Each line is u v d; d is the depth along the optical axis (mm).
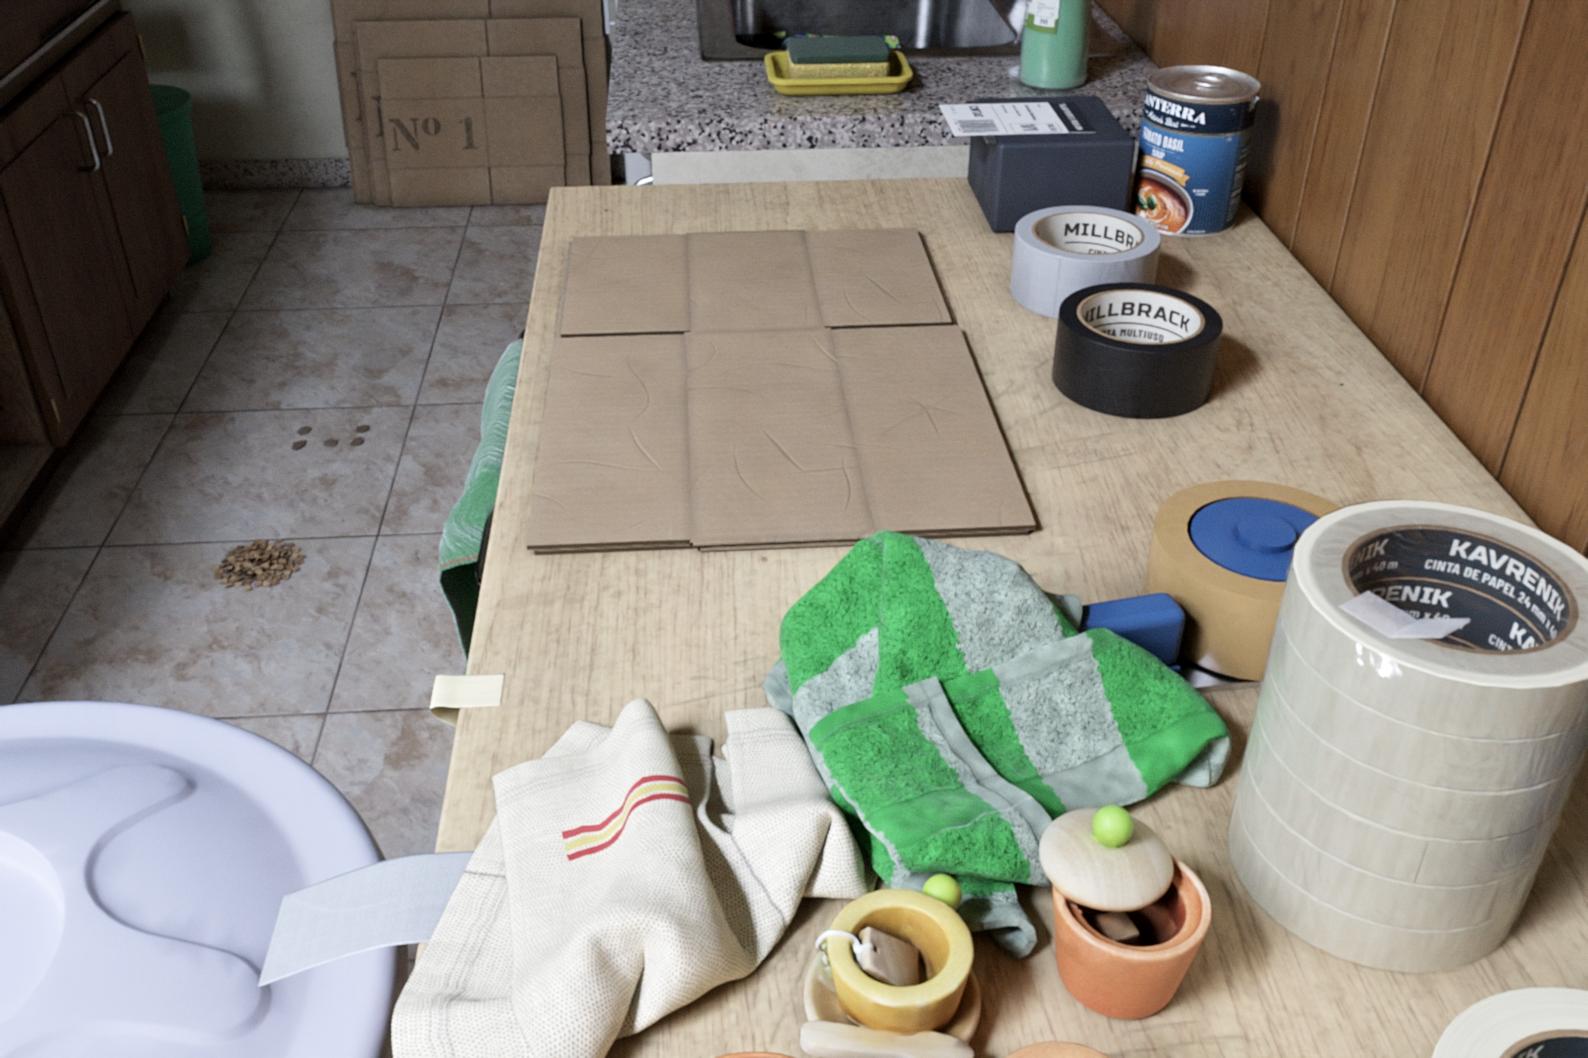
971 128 1164
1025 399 947
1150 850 541
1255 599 677
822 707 652
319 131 3533
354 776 1869
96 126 2562
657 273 1094
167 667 2051
